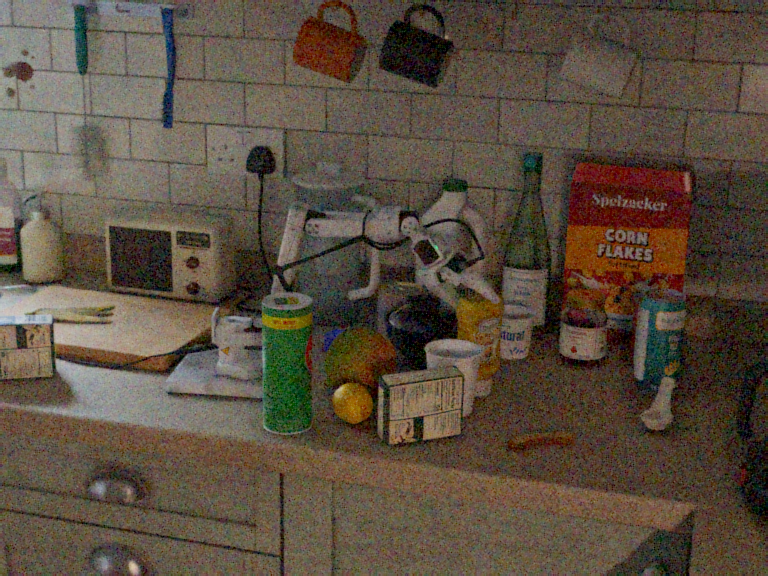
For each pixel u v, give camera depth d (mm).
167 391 1723
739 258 1962
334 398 1623
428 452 1550
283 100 2104
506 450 1560
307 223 1674
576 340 1841
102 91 2197
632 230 1885
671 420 1606
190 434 1596
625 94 1937
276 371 1567
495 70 1984
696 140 1927
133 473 1698
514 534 1548
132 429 1618
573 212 1911
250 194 2174
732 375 1828
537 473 1498
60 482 1739
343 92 2069
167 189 2218
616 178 1873
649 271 1895
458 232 2031
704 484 1477
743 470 1444
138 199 2241
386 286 1932
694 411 1693
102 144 2229
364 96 2060
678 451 1566
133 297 2065
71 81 2208
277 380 1570
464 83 2005
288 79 2090
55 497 1739
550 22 1937
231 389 1708
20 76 2234
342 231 1670
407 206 2098
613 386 1776
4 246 2239
